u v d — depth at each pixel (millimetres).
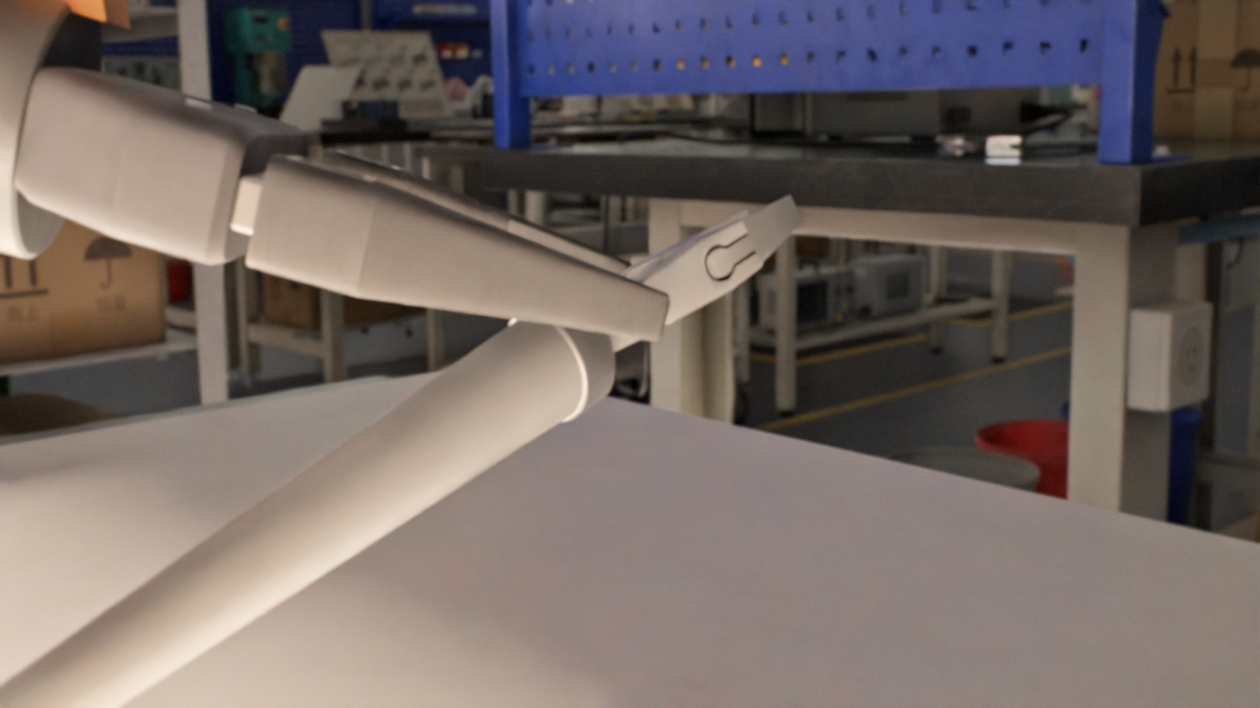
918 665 410
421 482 282
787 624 444
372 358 5251
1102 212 1175
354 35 5006
